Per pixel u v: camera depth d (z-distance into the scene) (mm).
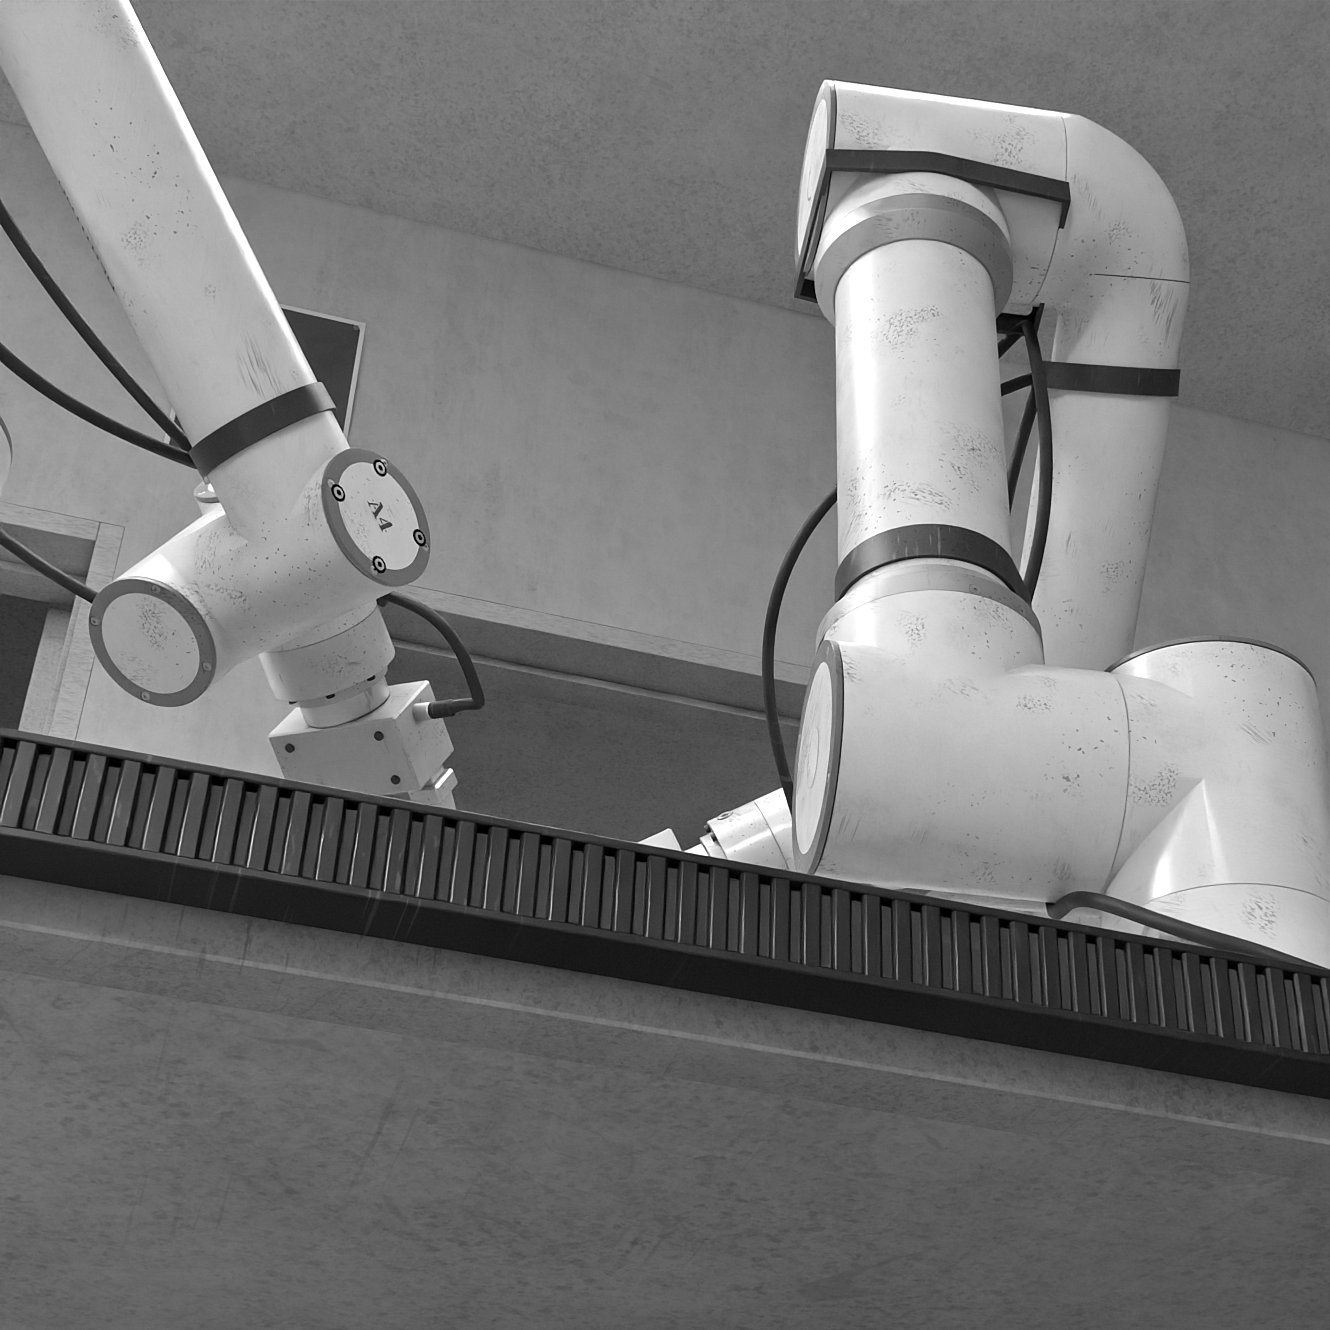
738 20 2925
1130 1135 942
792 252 3255
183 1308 1272
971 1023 895
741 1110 1030
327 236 3164
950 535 1143
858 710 1057
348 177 3172
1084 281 1348
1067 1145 1047
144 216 1193
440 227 3236
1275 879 1034
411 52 2989
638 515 3045
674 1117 1039
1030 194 1305
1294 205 3144
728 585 3022
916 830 1060
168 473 2862
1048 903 1113
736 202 3181
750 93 3022
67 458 2831
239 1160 1099
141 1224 1171
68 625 2878
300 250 3135
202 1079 1025
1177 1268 1166
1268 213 3158
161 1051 1003
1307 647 3267
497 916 842
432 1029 887
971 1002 880
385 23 2952
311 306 3084
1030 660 1110
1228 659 1104
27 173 3071
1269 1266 1159
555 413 3103
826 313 1338
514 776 4051
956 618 1098
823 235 1315
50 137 1200
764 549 3075
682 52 2971
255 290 1215
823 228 1319
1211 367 3413
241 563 1225
